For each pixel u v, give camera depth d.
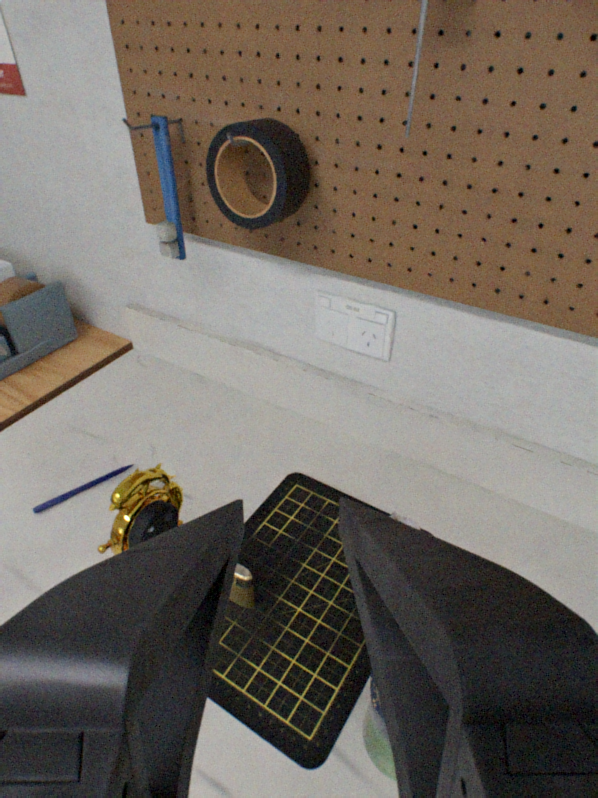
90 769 0.060
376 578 0.105
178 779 0.089
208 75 0.619
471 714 0.065
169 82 0.653
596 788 0.058
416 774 0.090
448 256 0.577
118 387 0.914
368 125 0.550
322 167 0.602
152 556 0.097
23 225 1.031
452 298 0.601
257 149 0.636
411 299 0.655
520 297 0.561
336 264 0.661
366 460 0.770
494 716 0.065
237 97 0.614
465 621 0.071
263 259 0.749
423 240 0.583
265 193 0.663
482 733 0.064
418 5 0.471
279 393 0.852
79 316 1.096
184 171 0.714
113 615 0.074
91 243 0.944
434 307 0.644
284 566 0.628
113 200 0.854
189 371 0.950
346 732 0.492
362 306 0.690
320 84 0.554
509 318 0.600
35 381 0.931
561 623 0.070
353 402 0.773
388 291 0.667
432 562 0.093
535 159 0.484
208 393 0.899
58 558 0.643
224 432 0.821
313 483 0.731
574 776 0.059
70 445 0.801
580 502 0.653
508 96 0.470
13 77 0.825
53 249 1.018
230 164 0.612
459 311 0.628
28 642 0.068
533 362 0.612
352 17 0.504
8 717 0.064
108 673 0.065
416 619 0.081
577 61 0.432
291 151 0.561
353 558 0.126
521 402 0.648
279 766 0.471
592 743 0.063
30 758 0.062
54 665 0.066
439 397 0.710
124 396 0.894
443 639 0.070
